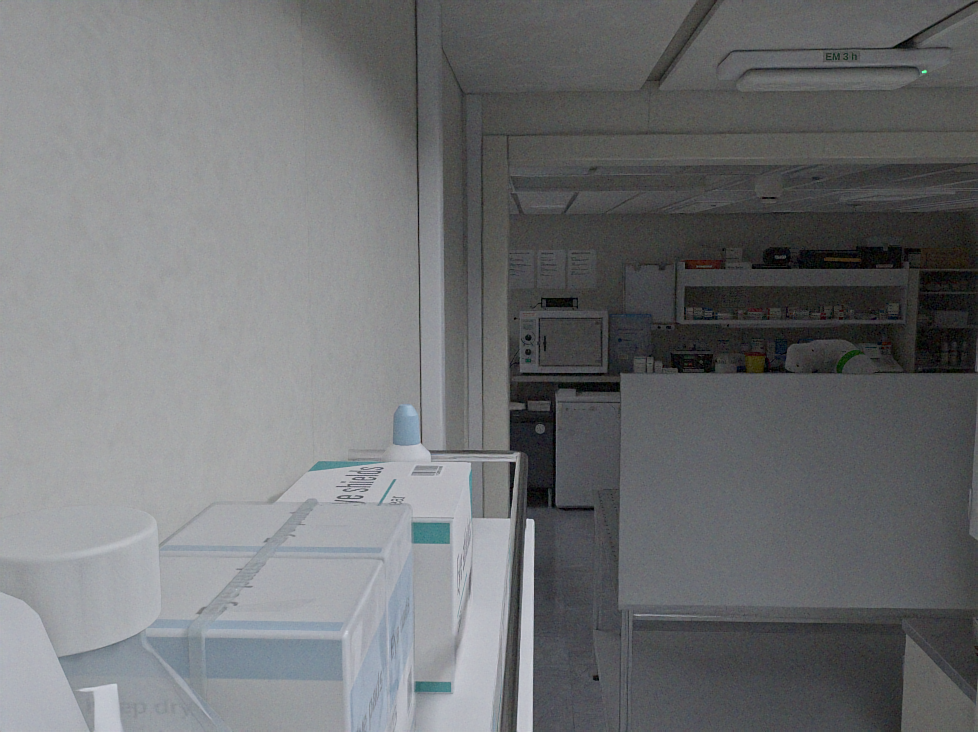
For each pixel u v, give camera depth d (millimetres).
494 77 1489
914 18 1120
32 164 246
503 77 1490
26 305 243
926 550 2627
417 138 1036
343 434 642
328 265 595
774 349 7077
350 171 664
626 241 7081
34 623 88
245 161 425
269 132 463
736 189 4239
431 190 1034
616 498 3839
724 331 7128
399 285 903
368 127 735
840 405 2588
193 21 360
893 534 2626
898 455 2598
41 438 250
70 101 266
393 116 863
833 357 3578
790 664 3672
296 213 515
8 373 235
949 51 1279
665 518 2651
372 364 755
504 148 1640
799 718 3248
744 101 1622
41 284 250
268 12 461
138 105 311
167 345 336
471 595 475
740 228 7028
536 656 4286
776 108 1621
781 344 7064
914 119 1612
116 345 295
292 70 506
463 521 421
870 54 1284
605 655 3760
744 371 6872
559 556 5689
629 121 1635
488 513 1722
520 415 6607
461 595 411
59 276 260
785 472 2619
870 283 6659
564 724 3669
